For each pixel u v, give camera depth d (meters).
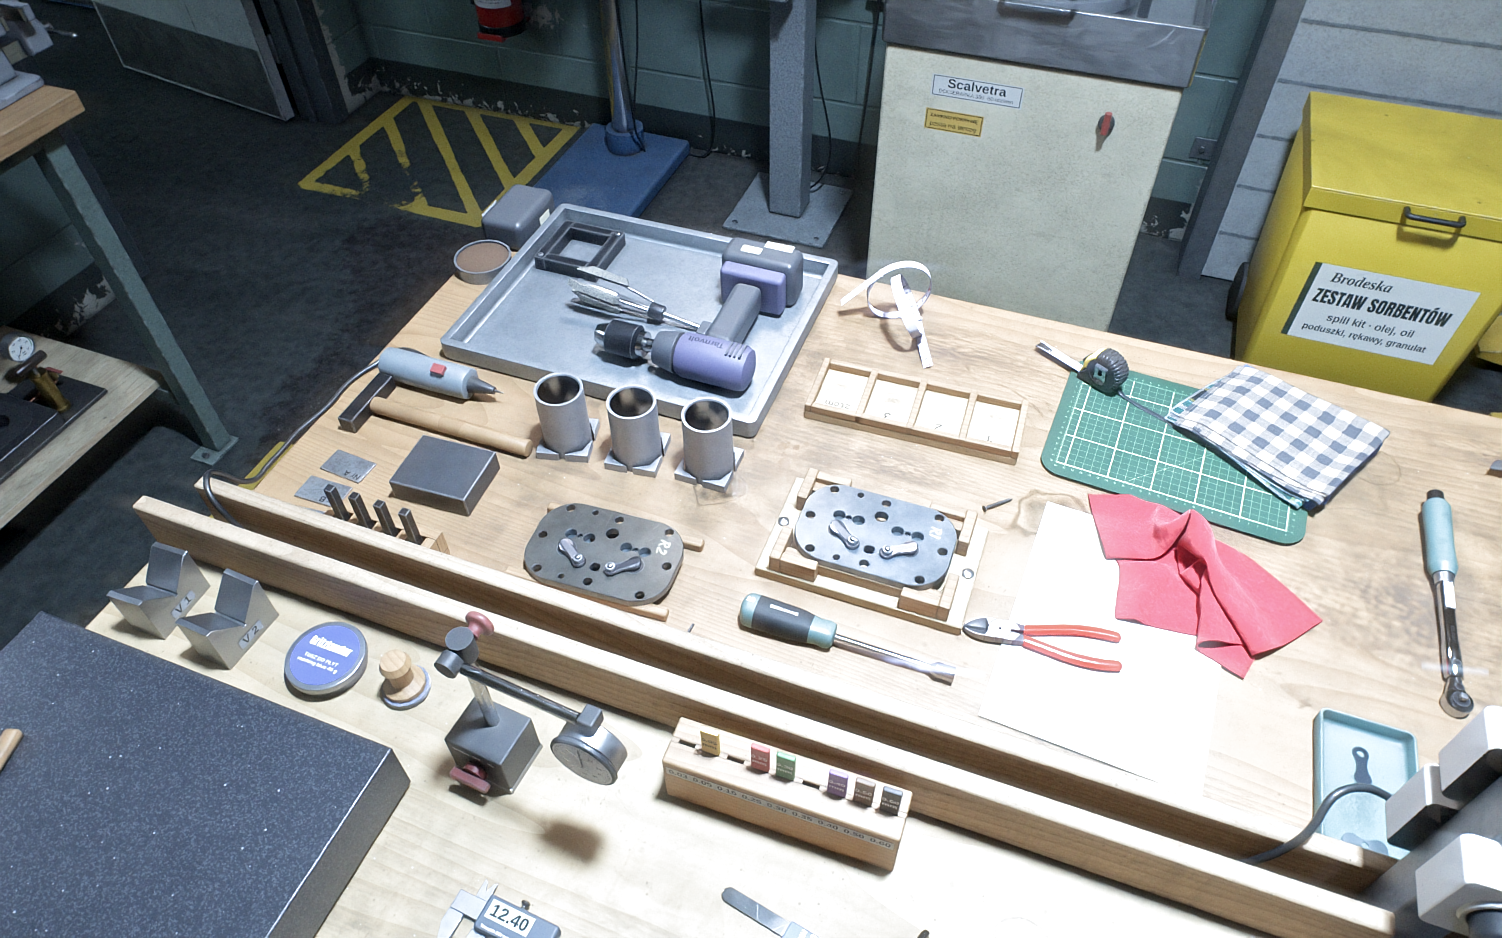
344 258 2.965
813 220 3.038
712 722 0.894
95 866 0.782
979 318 1.391
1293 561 1.101
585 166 3.196
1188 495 1.161
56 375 2.267
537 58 3.327
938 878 0.836
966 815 0.844
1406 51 2.274
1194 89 2.648
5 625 2.098
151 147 3.424
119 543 2.243
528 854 0.855
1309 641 1.032
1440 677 1.001
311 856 0.786
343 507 1.104
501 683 0.764
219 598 0.990
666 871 0.843
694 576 1.100
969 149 2.262
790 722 0.859
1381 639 1.032
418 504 1.176
